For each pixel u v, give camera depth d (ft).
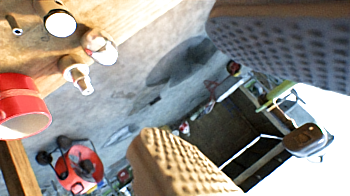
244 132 22.495
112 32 1.179
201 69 11.452
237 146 22.158
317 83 0.182
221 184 0.193
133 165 0.176
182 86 11.852
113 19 1.103
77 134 8.120
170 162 0.172
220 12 0.168
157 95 10.361
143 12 1.204
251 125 22.235
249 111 20.301
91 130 8.688
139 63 6.605
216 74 14.800
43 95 1.251
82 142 9.176
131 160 0.182
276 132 17.801
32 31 0.873
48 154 7.274
